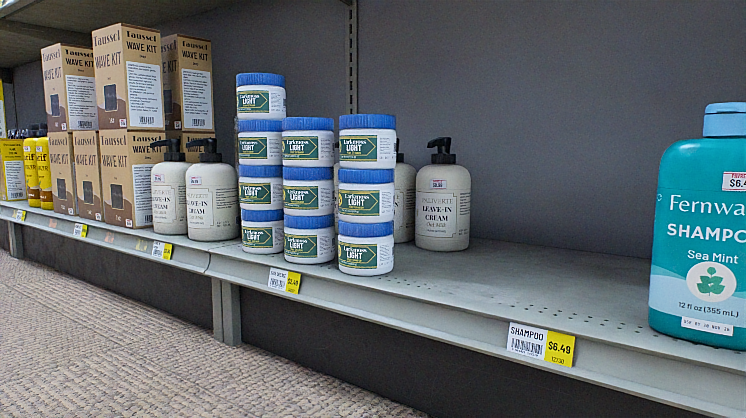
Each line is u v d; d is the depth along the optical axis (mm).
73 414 535
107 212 913
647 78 618
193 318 800
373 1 864
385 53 859
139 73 846
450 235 673
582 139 673
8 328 788
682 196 359
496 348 427
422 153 833
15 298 944
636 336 376
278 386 598
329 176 605
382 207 544
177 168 798
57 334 763
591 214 675
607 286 511
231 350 703
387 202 548
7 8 1077
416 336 527
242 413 537
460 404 501
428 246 683
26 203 1254
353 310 526
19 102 1987
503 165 747
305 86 987
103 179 909
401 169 728
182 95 910
